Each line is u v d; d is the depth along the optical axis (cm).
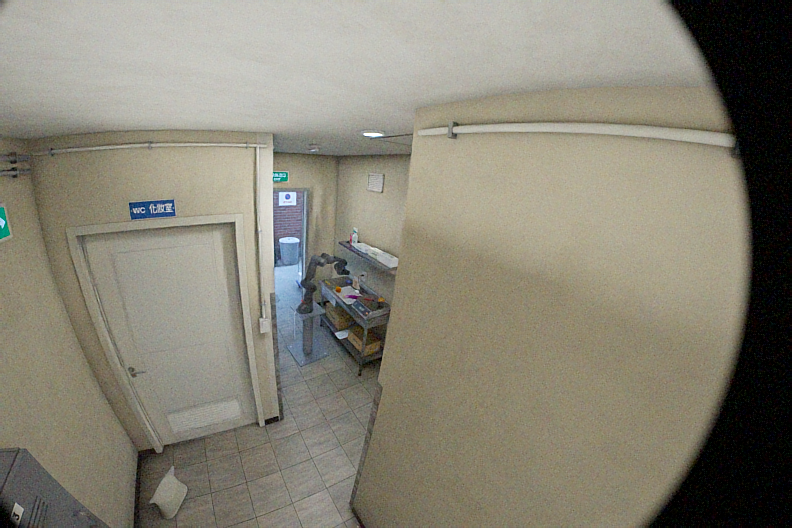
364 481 126.4
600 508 28.5
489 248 55.8
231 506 143.4
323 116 92.6
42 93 37.9
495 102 48.5
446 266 68.2
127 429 153.3
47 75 30.6
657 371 25.2
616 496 26.6
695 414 18.6
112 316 135.2
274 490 160.3
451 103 59.1
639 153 26.6
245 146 138.9
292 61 41.8
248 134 138.8
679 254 23.0
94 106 57.1
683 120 19.7
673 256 23.8
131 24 23.6
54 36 20.6
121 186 114.9
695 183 20.0
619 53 19.4
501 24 22.8
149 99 59.6
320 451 197.2
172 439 182.1
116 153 108.6
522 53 28.0
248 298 171.7
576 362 38.4
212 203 141.8
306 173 356.8
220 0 22.2
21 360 70.7
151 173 120.7
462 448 64.4
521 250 48.7
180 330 160.2
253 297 173.3
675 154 21.8
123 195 116.7
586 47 21.2
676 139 20.7
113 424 138.1
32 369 76.3
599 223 34.2
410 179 77.0
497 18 21.9
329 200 387.9
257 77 50.2
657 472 21.5
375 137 143.4
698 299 20.5
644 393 26.6
